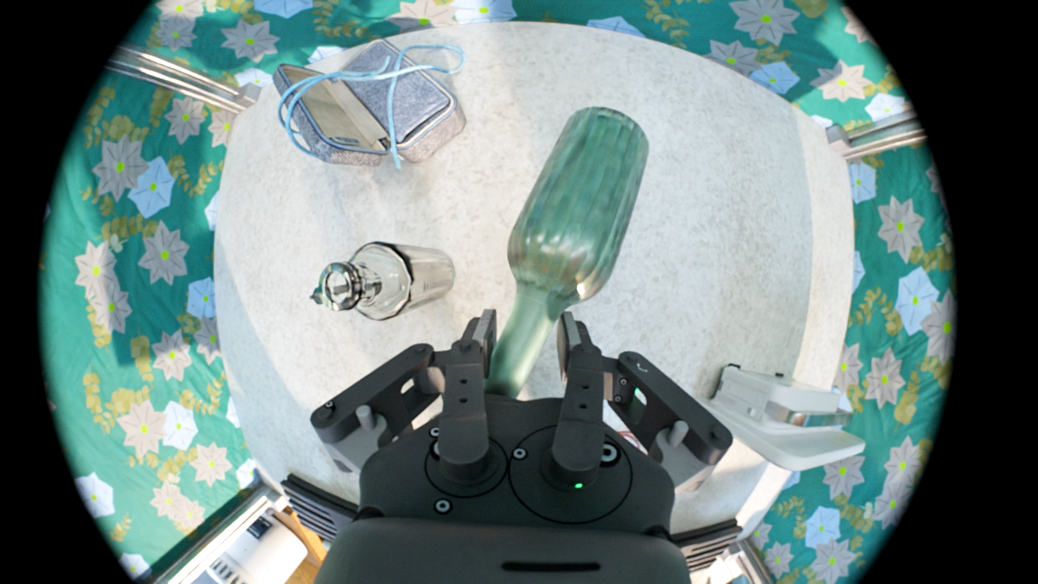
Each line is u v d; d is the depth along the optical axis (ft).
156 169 0.540
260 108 0.948
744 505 0.939
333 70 0.876
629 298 0.887
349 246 0.981
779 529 0.717
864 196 0.479
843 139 0.456
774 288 0.790
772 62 0.448
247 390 1.214
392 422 0.300
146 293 0.627
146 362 0.609
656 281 0.866
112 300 0.391
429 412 1.038
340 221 0.972
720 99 0.701
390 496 0.165
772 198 0.734
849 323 0.686
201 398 0.997
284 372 1.127
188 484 0.692
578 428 0.201
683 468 0.189
